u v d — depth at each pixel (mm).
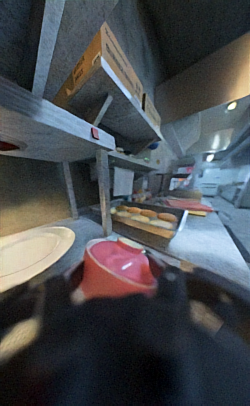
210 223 481
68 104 453
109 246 118
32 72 245
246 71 694
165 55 1002
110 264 91
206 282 57
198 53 987
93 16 195
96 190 680
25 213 409
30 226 430
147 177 1316
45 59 221
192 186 3594
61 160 401
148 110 611
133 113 515
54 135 185
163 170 1842
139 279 87
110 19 527
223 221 2052
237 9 735
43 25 180
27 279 207
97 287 82
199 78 835
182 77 895
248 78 697
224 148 1930
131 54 688
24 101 128
